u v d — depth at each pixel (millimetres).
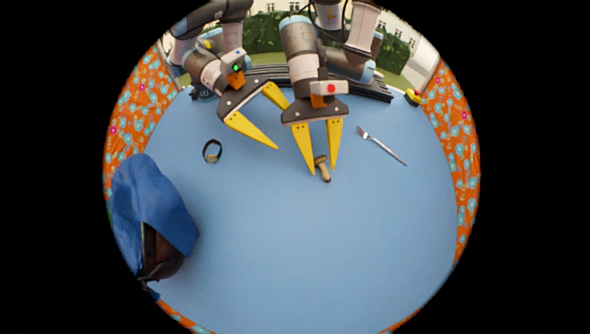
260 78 206
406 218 228
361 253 208
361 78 207
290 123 212
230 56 118
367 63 177
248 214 242
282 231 230
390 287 164
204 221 233
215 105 373
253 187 263
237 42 192
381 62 2031
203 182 267
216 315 140
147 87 240
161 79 303
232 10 91
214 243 217
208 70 160
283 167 280
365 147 300
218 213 241
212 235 223
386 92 352
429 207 231
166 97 384
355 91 374
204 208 244
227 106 188
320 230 230
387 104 381
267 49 2188
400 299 140
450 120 236
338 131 223
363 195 254
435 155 298
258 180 269
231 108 192
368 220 233
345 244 218
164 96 369
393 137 317
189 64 150
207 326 113
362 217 237
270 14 1322
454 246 154
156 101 329
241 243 220
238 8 93
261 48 2147
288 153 293
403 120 352
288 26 125
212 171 278
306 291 182
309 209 246
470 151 144
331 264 203
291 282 191
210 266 196
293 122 212
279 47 2153
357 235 223
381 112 358
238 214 242
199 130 331
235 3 74
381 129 327
